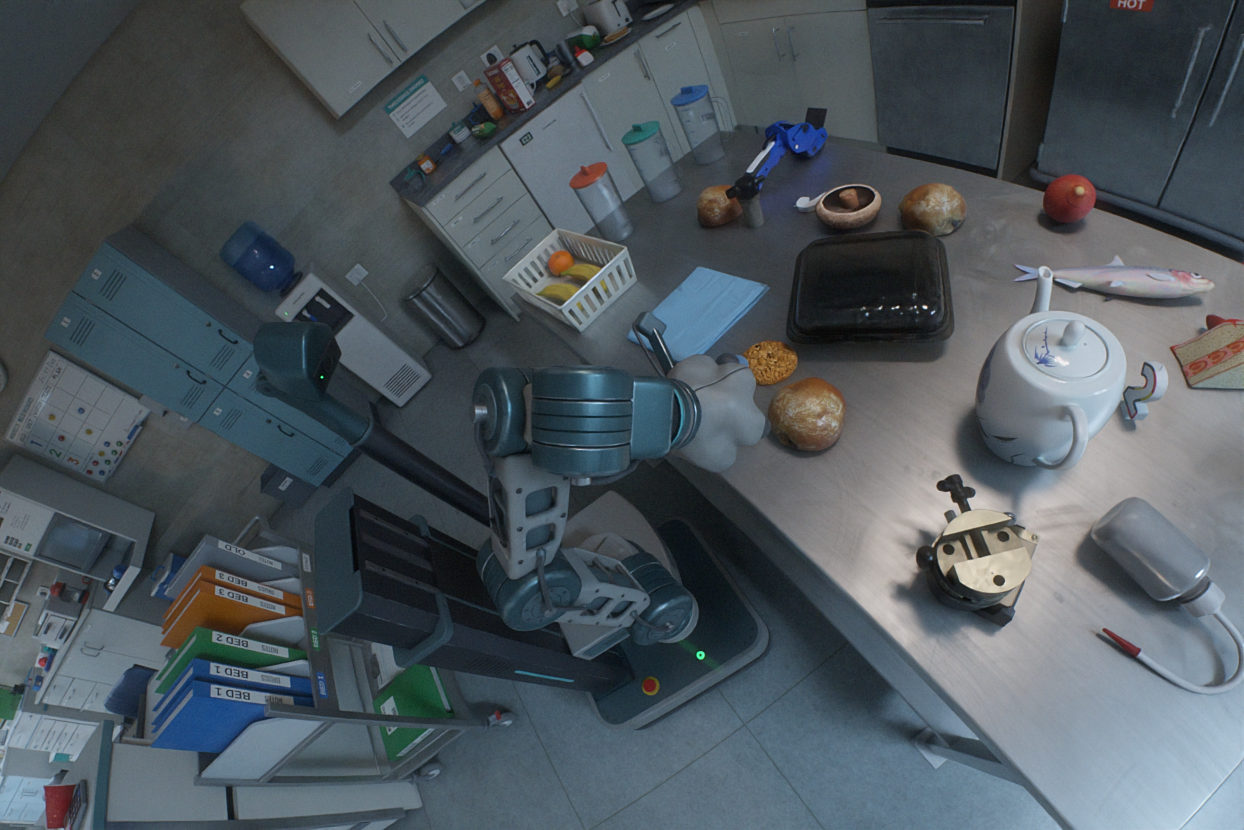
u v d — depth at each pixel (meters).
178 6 1.241
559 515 0.411
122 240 1.554
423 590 0.627
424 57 1.874
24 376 1.789
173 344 1.858
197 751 0.940
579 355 0.860
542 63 1.959
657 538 0.918
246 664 0.960
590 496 1.777
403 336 2.890
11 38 0.745
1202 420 0.314
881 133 1.652
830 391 0.510
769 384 0.614
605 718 1.114
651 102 2.063
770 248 0.733
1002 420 0.366
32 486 1.963
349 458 2.854
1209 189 0.713
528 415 0.316
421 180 2.127
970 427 0.454
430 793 1.531
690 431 0.341
